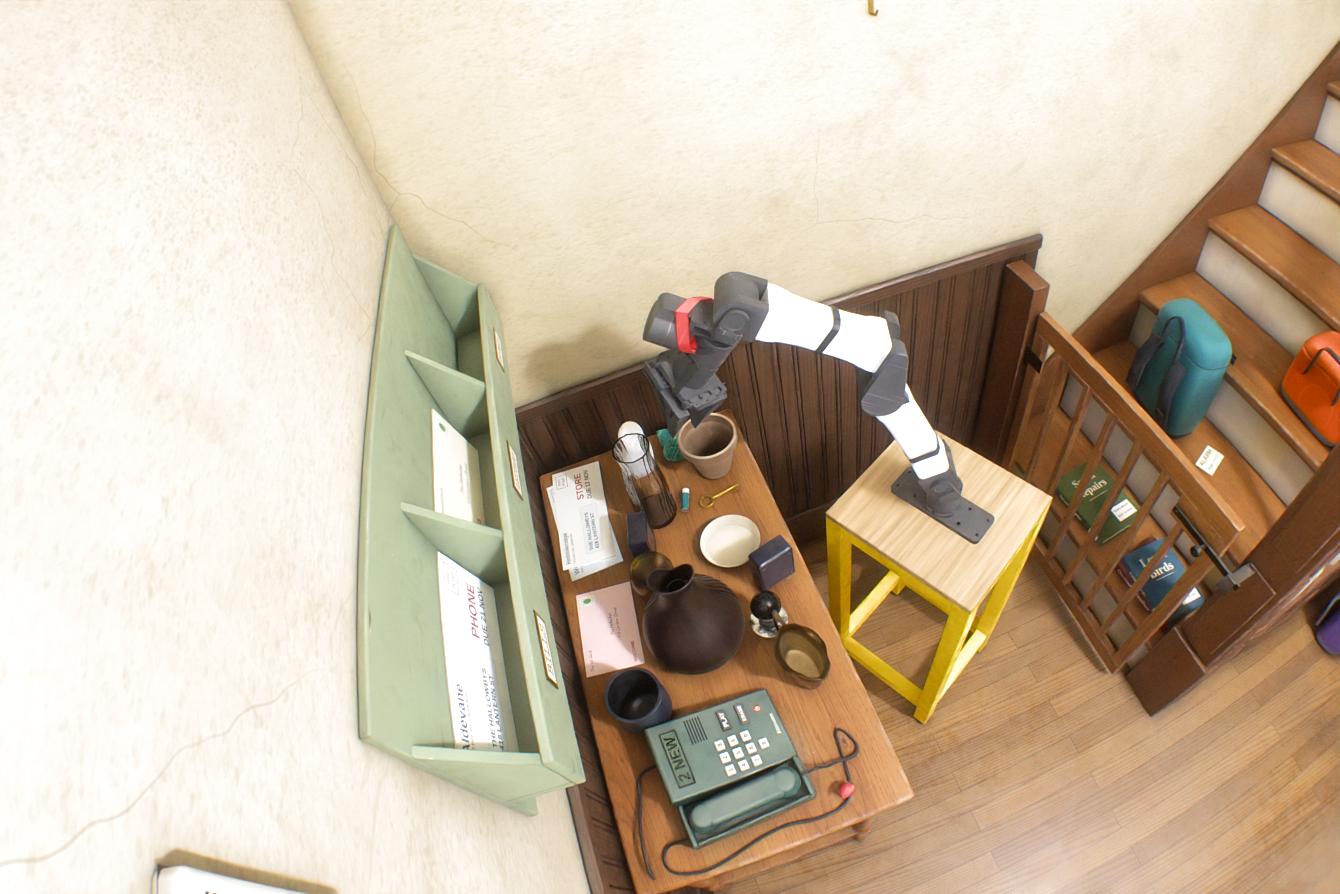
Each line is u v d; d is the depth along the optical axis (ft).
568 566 4.026
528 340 4.014
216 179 1.473
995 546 3.691
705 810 2.805
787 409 5.180
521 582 2.234
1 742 0.498
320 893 0.983
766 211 3.886
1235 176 4.787
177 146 1.293
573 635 3.733
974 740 5.130
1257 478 4.734
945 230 4.406
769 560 3.521
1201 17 3.574
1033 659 5.474
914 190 4.084
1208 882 3.844
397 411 2.351
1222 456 4.944
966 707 5.331
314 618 1.401
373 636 1.586
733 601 3.377
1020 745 5.011
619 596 3.845
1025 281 4.579
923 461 3.472
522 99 2.968
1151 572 4.230
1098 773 4.692
